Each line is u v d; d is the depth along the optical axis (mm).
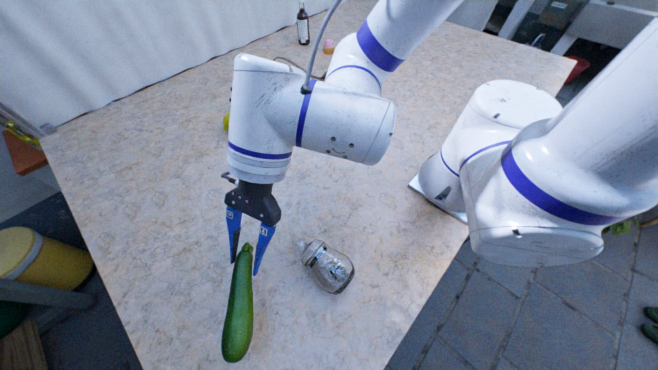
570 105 268
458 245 585
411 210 643
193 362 457
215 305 514
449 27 1293
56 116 843
